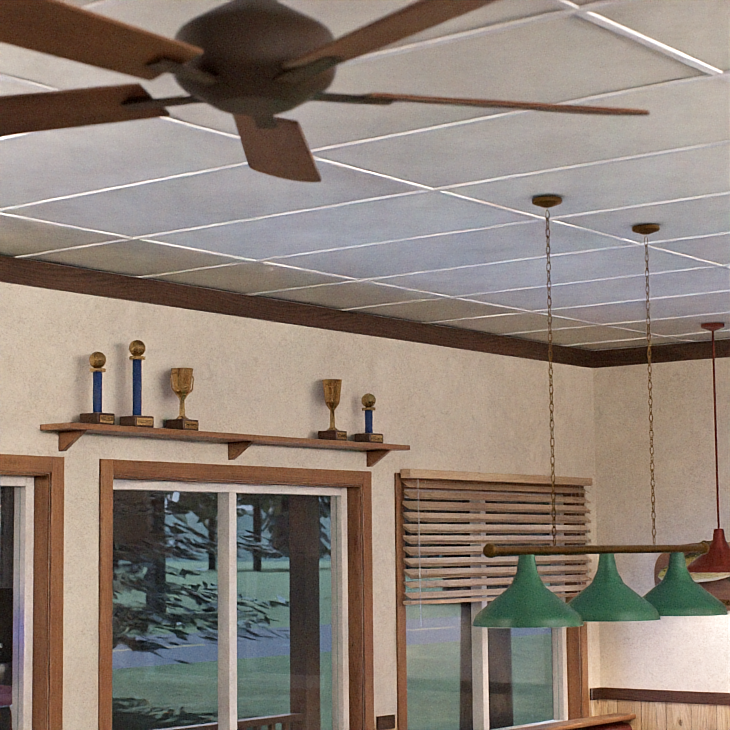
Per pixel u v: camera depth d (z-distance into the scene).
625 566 9.139
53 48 2.432
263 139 3.034
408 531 7.862
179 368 6.708
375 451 7.723
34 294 6.301
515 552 4.977
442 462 8.204
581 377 9.247
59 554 6.288
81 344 6.463
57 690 6.236
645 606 5.289
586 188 5.146
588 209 5.465
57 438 6.338
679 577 5.697
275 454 7.274
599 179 5.022
